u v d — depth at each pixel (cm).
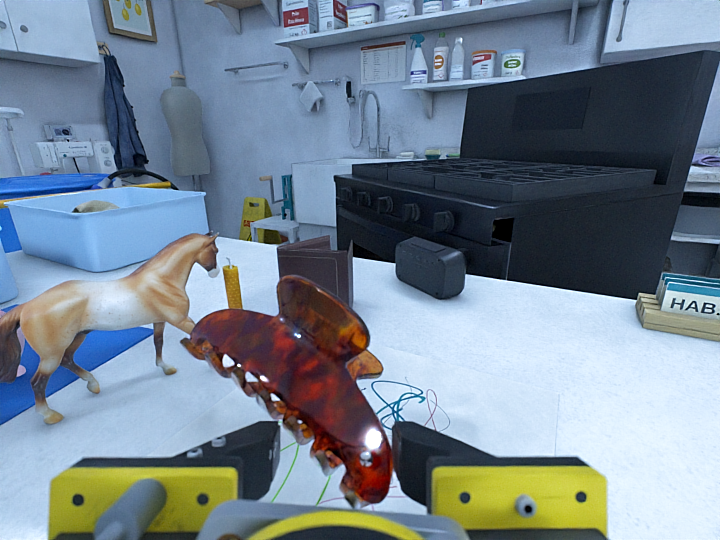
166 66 302.1
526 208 74.8
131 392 39.6
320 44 243.7
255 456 13.8
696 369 41.5
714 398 37.0
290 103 274.3
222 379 41.4
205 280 70.2
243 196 324.8
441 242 87.3
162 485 9.0
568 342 47.3
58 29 215.1
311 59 255.9
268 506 7.7
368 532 6.4
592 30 181.2
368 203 113.9
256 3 259.9
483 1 185.8
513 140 133.1
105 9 255.5
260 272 73.8
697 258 188.2
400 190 98.8
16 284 70.1
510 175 91.2
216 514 7.4
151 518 8.3
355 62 241.9
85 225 71.8
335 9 219.5
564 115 115.6
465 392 38.5
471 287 64.6
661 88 93.4
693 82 87.8
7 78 220.3
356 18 215.5
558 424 34.1
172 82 276.5
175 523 9.0
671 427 33.5
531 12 186.7
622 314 54.1
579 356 44.3
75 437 33.7
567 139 115.7
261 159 303.0
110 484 8.9
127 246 78.0
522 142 129.9
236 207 332.9
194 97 283.1
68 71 245.6
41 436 33.9
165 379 41.6
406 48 224.4
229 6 264.4
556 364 42.9
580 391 38.4
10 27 197.3
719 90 166.7
